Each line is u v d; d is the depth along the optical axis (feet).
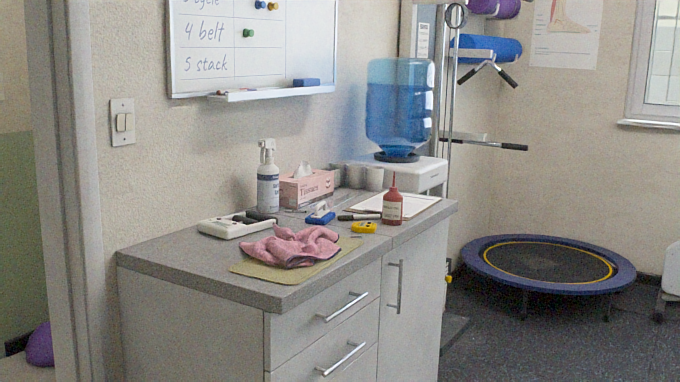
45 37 4.424
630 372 9.111
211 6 5.541
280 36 6.480
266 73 6.368
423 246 6.580
